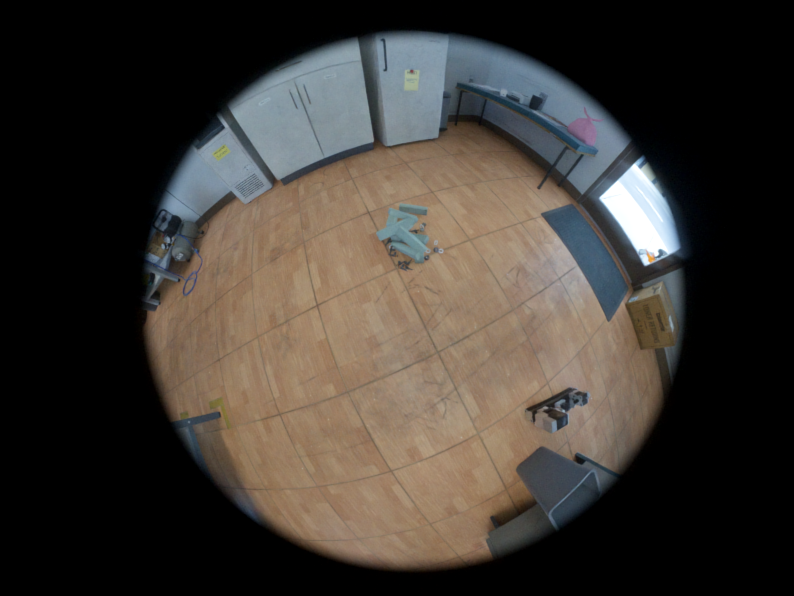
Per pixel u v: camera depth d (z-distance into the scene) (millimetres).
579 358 611
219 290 706
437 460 507
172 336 596
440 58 434
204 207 810
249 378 576
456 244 771
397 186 891
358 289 705
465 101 1056
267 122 473
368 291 703
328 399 575
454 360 626
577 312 678
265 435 500
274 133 555
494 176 952
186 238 680
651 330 507
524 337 648
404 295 698
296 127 599
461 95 912
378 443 529
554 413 436
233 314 665
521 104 662
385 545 338
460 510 418
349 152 986
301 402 564
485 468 487
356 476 476
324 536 332
